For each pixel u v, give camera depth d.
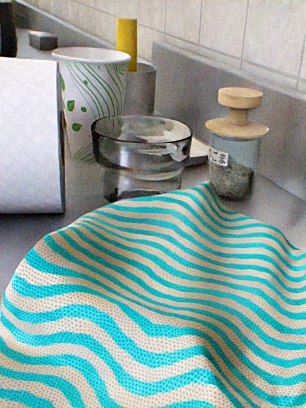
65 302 0.283
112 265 0.337
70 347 0.286
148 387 0.272
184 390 0.265
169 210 0.418
